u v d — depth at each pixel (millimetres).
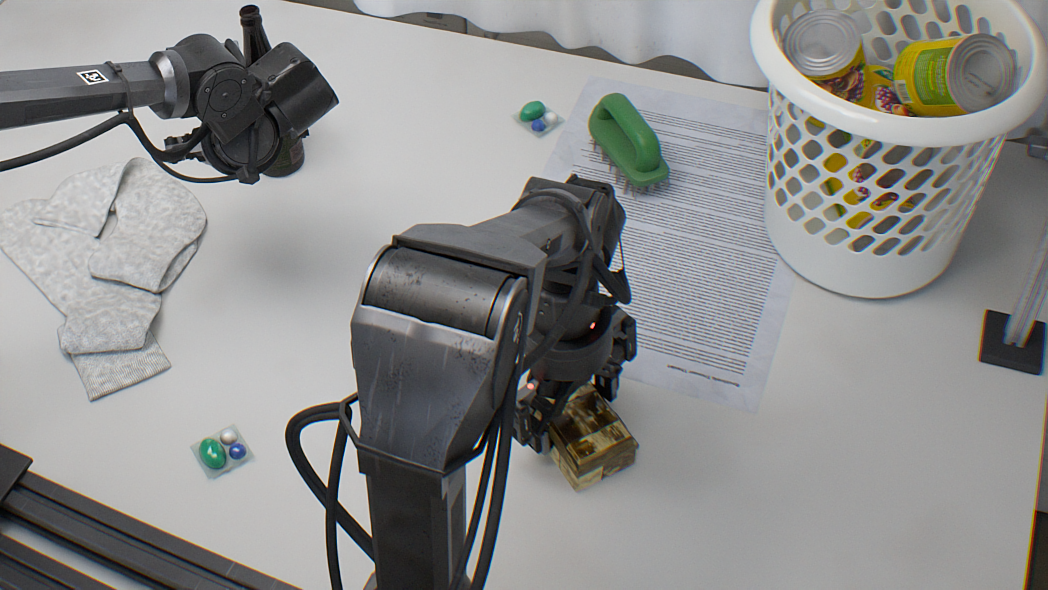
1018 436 953
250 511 1075
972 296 1081
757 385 1065
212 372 1210
